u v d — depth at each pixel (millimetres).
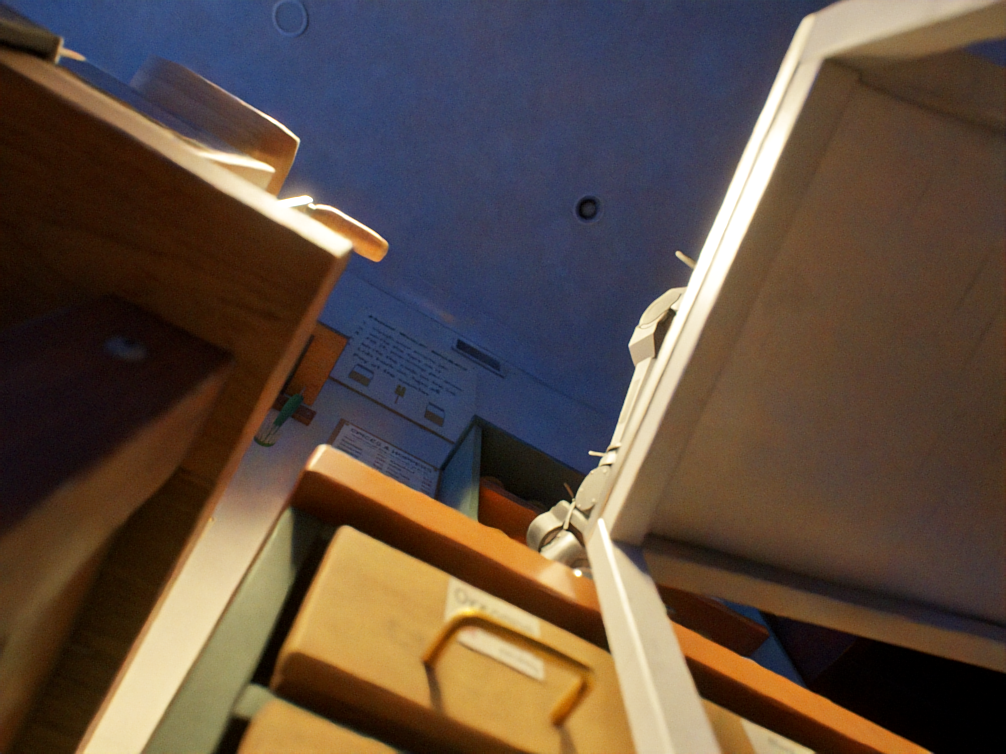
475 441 1352
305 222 312
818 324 363
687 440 361
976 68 294
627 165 2495
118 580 356
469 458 1295
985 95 298
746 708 398
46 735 397
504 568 361
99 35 2323
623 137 2459
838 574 424
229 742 229
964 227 344
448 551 355
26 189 281
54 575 216
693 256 2624
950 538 415
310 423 1345
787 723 403
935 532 413
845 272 352
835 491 402
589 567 609
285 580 292
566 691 304
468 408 1914
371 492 350
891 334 365
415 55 2353
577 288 2668
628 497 374
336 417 1431
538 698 289
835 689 1464
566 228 2580
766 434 387
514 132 2450
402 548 354
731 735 348
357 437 1383
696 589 398
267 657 335
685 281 2661
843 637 1231
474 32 2328
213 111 523
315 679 243
